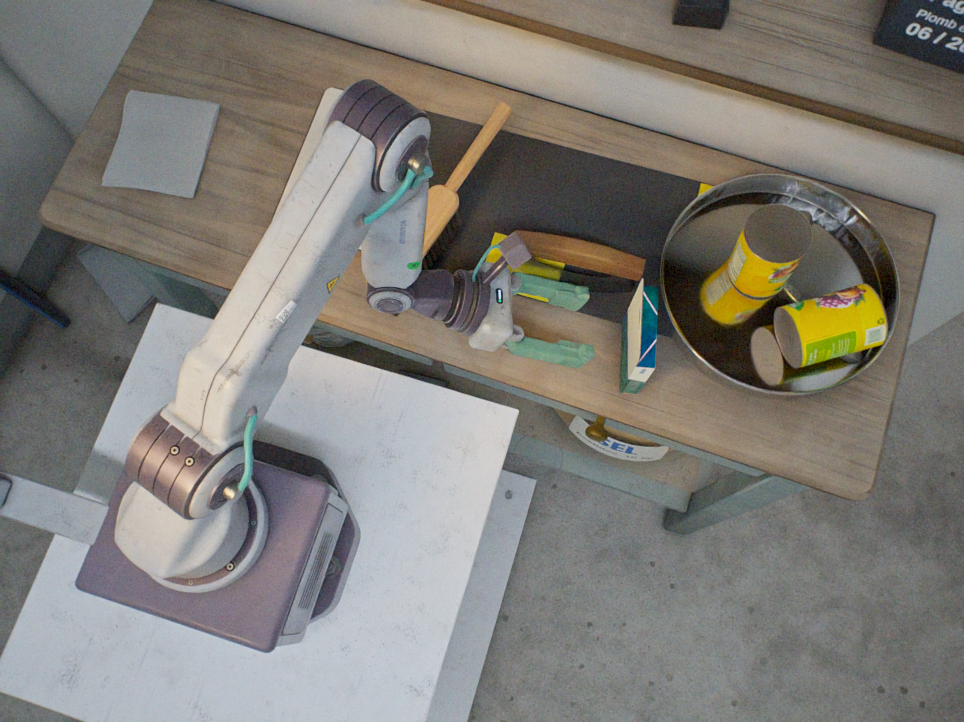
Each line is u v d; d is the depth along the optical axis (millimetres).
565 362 908
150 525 693
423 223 738
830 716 1716
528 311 1047
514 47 1065
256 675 961
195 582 757
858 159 1035
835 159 1050
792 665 1746
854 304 953
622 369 1002
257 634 768
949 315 1306
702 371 1014
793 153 1068
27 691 962
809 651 1753
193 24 1180
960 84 670
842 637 1759
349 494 1018
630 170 1099
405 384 1056
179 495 637
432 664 960
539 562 1816
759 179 1055
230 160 1117
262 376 640
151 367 1069
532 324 1042
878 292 1044
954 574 1791
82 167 1119
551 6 699
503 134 1118
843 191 1085
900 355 1021
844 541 1815
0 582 1829
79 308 2008
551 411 1686
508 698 1739
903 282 1047
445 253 1071
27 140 1790
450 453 1030
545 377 1022
